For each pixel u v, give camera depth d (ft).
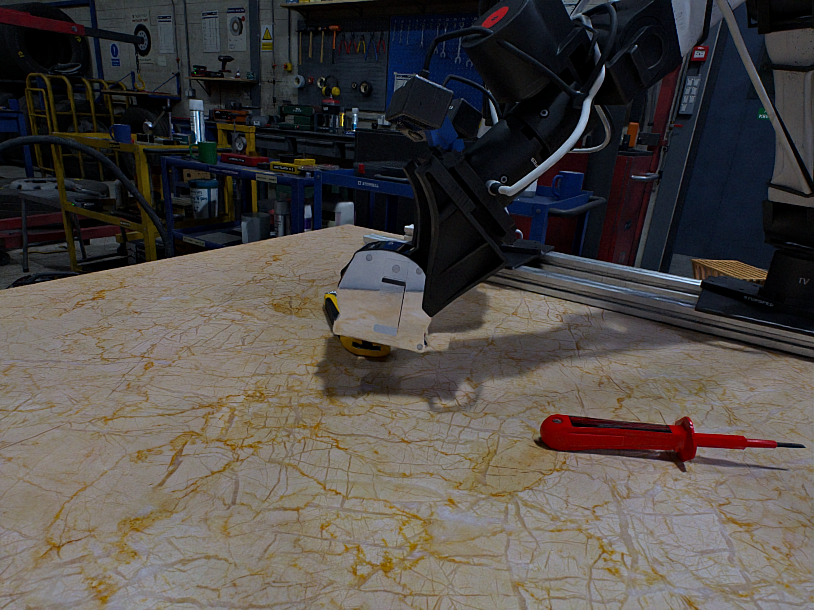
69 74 21.359
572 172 5.702
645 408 1.536
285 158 7.285
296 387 1.510
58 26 11.482
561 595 0.897
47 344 1.659
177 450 1.199
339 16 16.320
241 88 19.409
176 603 0.832
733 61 11.406
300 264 2.729
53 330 1.760
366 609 0.846
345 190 9.543
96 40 23.313
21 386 1.412
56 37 23.700
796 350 2.007
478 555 0.968
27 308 1.923
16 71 22.413
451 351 1.823
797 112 1.782
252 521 1.009
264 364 1.632
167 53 21.159
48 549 0.914
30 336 1.705
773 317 2.050
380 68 15.908
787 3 1.628
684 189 12.455
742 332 2.096
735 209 12.088
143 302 2.061
